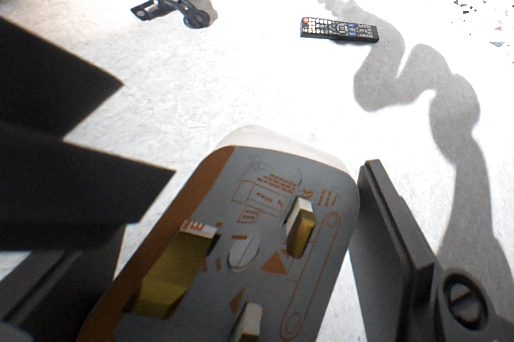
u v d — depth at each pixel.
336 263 0.066
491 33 0.886
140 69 0.309
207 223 0.057
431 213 0.399
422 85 0.587
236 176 0.063
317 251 0.065
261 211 0.062
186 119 0.303
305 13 0.525
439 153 0.486
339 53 0.507
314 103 0.408
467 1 0.813
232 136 0.072
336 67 0.480
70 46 0.287
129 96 0.288
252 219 0.061
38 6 0.294
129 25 0.333
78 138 0.247
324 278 0.063
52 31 0.286
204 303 0.052
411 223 0.058
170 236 0.054
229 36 0.400
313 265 0.063
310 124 0.383
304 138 0.365
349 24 0.551
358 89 0.476
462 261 0.378
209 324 0.052
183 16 0.380
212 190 0.060
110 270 0.052
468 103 0.642
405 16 0.744
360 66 0.516
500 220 0.465
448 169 0.473
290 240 0.054
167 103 0.303
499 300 0.372
